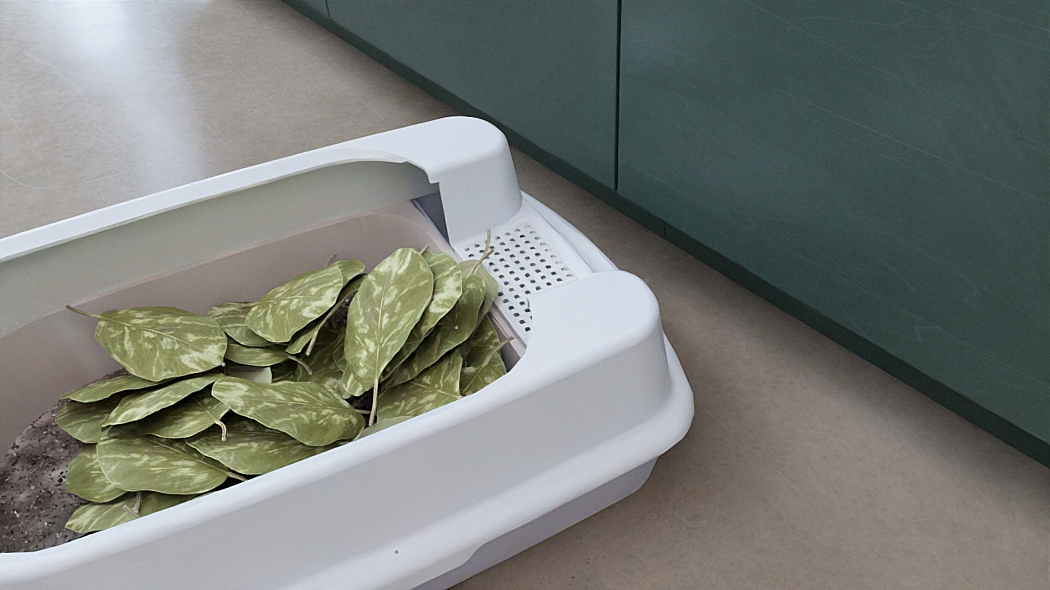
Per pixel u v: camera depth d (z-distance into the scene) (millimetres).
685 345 899
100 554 558
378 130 1205
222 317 857
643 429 706
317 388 781
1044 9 557
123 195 1119
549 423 657
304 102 1262
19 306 820
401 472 617
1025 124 592
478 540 651
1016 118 594
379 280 772
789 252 783
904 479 778
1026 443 787
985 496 765
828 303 775
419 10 1054
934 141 641
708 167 811
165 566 578
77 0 1501
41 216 1093
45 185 1138
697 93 783
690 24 757
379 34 1146
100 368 876
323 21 1408
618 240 1021
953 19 596
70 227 789
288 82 1303
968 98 611
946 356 712
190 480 702
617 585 716
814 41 676
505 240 871
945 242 668
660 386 705
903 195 677
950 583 711
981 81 600
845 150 696
